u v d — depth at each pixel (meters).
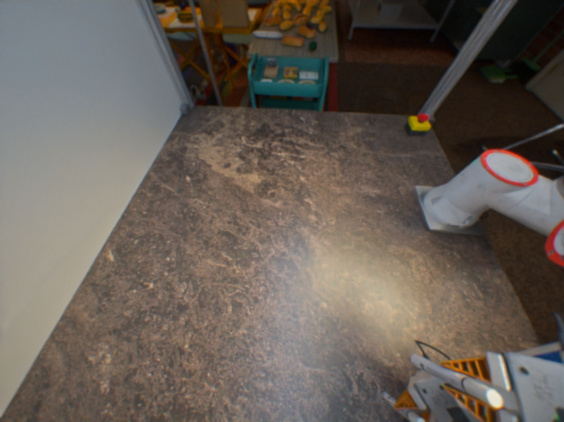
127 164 0.691
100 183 0.599
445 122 2.035
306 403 0.423
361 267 0.574
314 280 0.557
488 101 2.224
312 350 0.472
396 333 0.487
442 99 0.843
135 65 0.694
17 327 0.435
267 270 0.574
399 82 2.475
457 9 2.799
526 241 1.336
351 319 0.505
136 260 0.596
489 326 0.492
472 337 0.481
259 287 0.549
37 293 0.466
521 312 0.507
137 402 0.428
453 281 0.550
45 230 0.472
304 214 0.673
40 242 0.464
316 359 0.463
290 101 1.495
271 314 0.514
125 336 0.493
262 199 0.708
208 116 0.981
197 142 0.879
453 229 0.617
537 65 2.245
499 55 2.523
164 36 0.772
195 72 2.698
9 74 0.395
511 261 1.266
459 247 0.602
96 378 0.450
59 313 0.515
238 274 0.569
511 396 0.255
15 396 0.436
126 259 0.598
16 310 0.431
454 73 0.756
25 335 0.449
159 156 0.835
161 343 0.484
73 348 0.481
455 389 0.230
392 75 2.572
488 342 0.475
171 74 0.870
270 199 0.708
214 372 0.453
